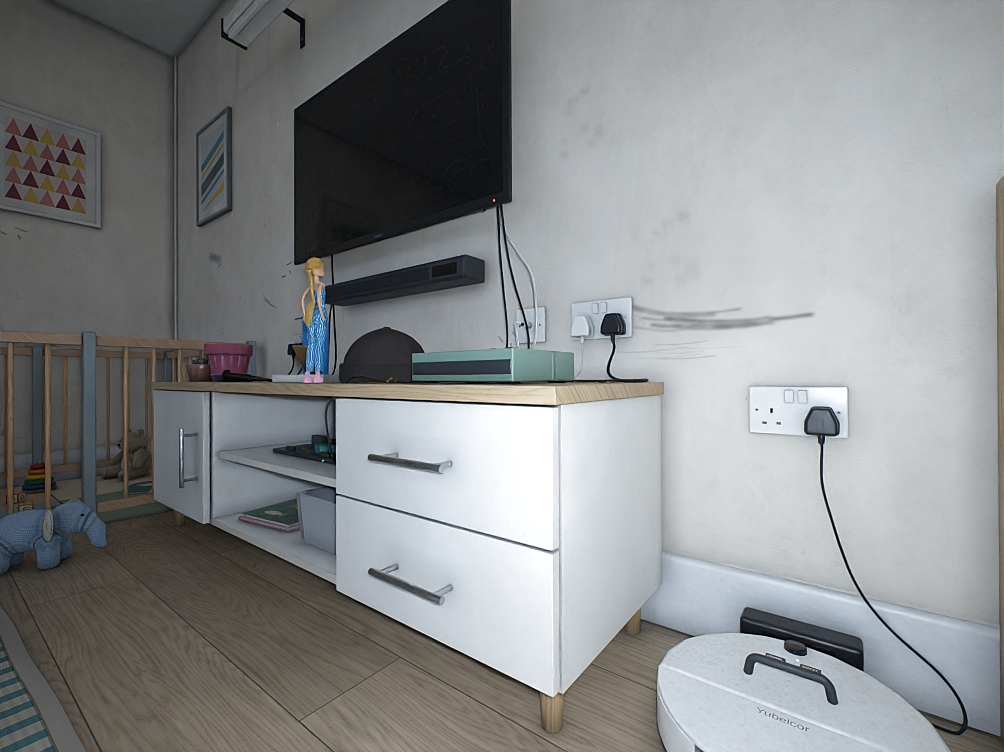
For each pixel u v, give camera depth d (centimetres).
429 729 65.6
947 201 68.0
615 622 73.4
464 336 127.5
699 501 89.4
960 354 67.2
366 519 82.5
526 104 114.6
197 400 131.3
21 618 96.4
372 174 134.8
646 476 85.0
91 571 119.8
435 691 73.5
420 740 63.6
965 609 66.8
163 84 262.9
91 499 152.9
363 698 72.0
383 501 79.5
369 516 82.0
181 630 91.6
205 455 129.3
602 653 83.4
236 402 134.8
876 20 73.0
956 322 67.4
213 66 233.7
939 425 68.5
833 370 76.4
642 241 96.4
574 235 106.3
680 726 55.8
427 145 120.4
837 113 76.1
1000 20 64.7
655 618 93.1
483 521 65.6
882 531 72.6
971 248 66.5
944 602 68.2
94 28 238.9
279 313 191.6
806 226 78.7
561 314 108.4
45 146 222.9
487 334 122.4
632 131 97.8
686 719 56.5
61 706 69.8
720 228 87.1
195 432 132.3
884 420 72.4
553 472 58.9
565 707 69.8
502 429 63.5
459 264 115.3
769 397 81.4
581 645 64.1
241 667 79.8
